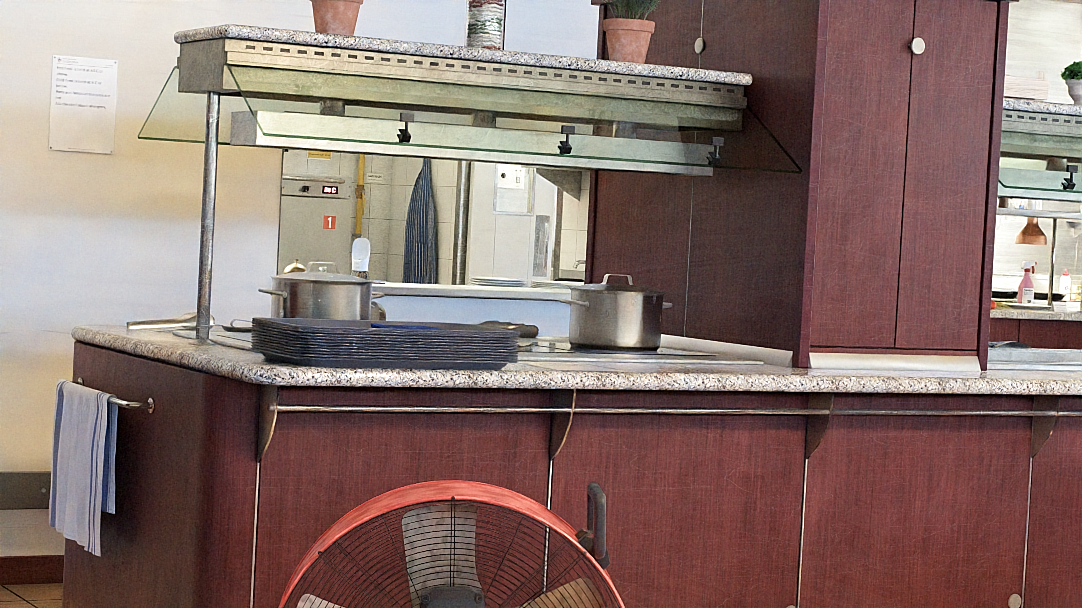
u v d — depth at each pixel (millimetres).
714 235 5830
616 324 5571
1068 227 15318
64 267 7003
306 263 11658
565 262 11000
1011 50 13644
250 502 4752
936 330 5680
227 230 7259
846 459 5512
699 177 5902
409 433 4924
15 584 6974
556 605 3899
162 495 4986
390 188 12822
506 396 5037
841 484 5509
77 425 5330
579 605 3908
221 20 7208
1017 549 5797
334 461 4840
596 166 5538
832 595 5515
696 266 5902
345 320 4933
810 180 5453
